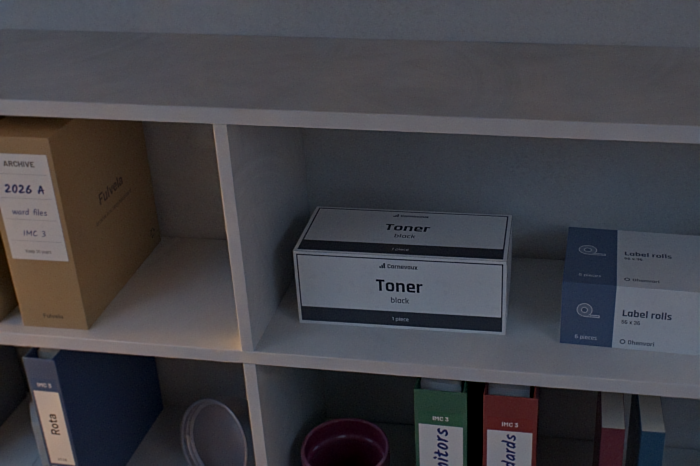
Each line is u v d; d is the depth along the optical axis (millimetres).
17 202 1267
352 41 1383
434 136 1451
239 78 1237
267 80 1228
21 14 1466
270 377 1374
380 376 1668
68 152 1271
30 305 1341
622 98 1145
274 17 1406
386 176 1494
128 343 1320
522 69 1252
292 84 1212
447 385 1318
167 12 1428
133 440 1639
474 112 1110
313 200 1533
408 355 1279
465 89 1184
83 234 1321
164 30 1442
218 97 1172
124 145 1436
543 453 1628
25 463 1626
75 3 1444
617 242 1352
